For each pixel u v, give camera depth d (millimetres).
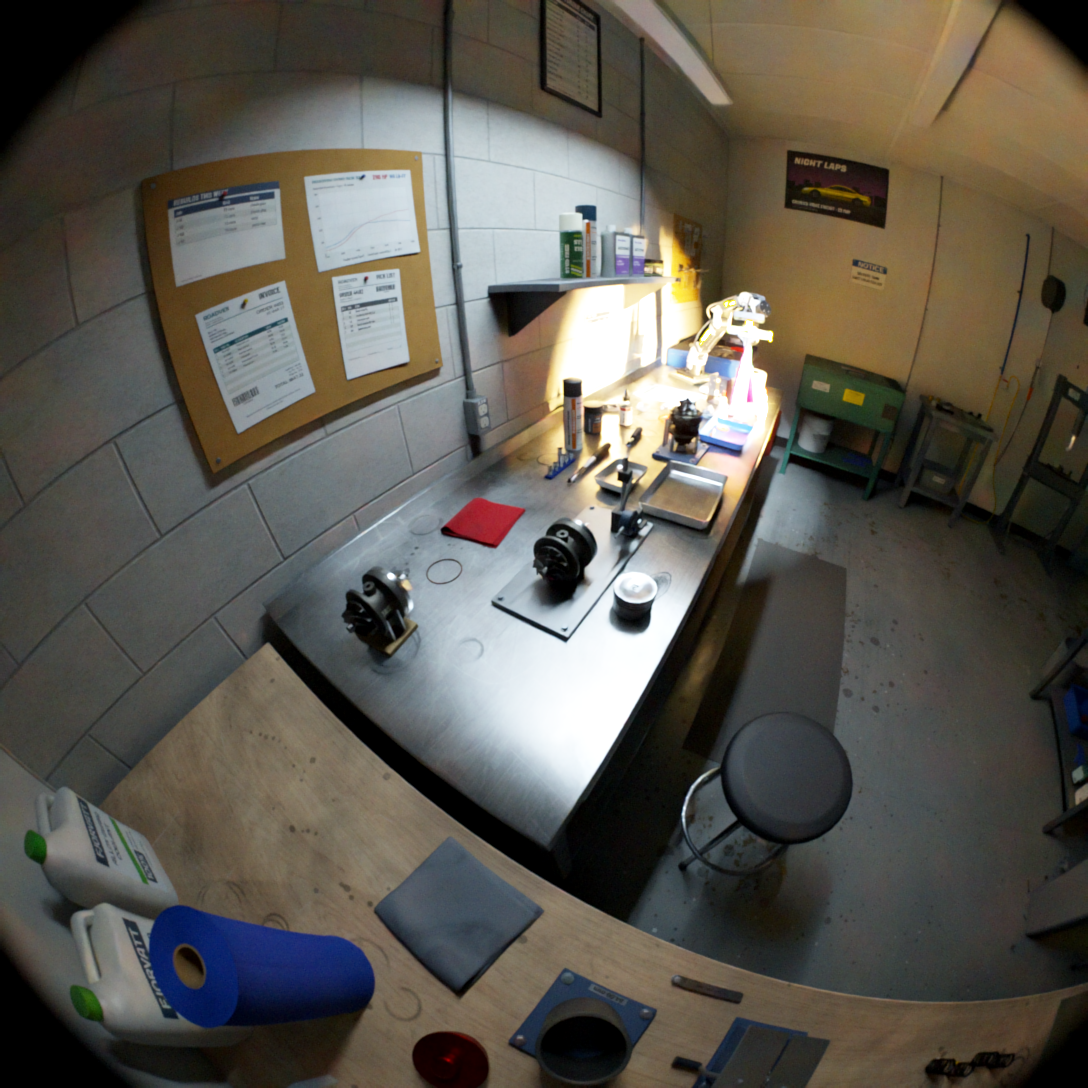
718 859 1093
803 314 2767
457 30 451
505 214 929
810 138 1742
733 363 2157
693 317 2604
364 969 292
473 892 410
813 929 835
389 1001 275
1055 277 1155
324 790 507
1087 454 1674
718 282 2909
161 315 371
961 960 517
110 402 351
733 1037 231
